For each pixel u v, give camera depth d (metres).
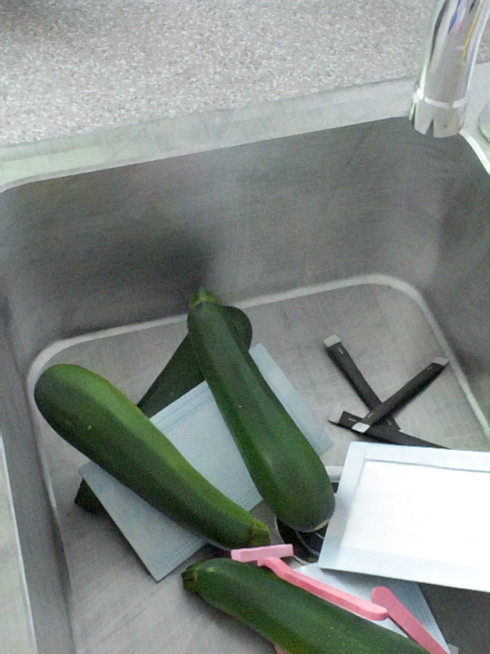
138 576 0.742
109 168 0.757
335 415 0.824
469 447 0.813
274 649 0.711
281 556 0.740
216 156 0.777
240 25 0.863
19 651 0.531
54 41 0.846
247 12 0.875
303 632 0.664
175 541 0.750
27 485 0.682
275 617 0.675
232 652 0.709
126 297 0.857
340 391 0.844
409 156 0.824
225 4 0.881
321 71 0.828
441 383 0.851
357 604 0.645
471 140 0.779
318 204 0.841
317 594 0.678
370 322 0.889
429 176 0.830
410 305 0.901
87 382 0.719
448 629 0.722
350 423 0.819
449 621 0.725
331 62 0.835
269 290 0.899
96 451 0.717
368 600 0.724
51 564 0.704
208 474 0.771
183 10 0.875
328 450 0.810
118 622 0.721
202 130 0.779
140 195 0.783
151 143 0.769
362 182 0.837
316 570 0.739
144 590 0.736
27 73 0.820
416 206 0.856
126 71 0.824
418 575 0.700
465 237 0.813
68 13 0.870
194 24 0.863
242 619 0.693
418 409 0.835
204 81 0.818
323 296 0.906
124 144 0.768
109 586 0.737
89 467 0.748
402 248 0.892
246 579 0.694
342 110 0.795
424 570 0.700
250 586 0.689
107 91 0.808
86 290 0.839
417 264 0.893
